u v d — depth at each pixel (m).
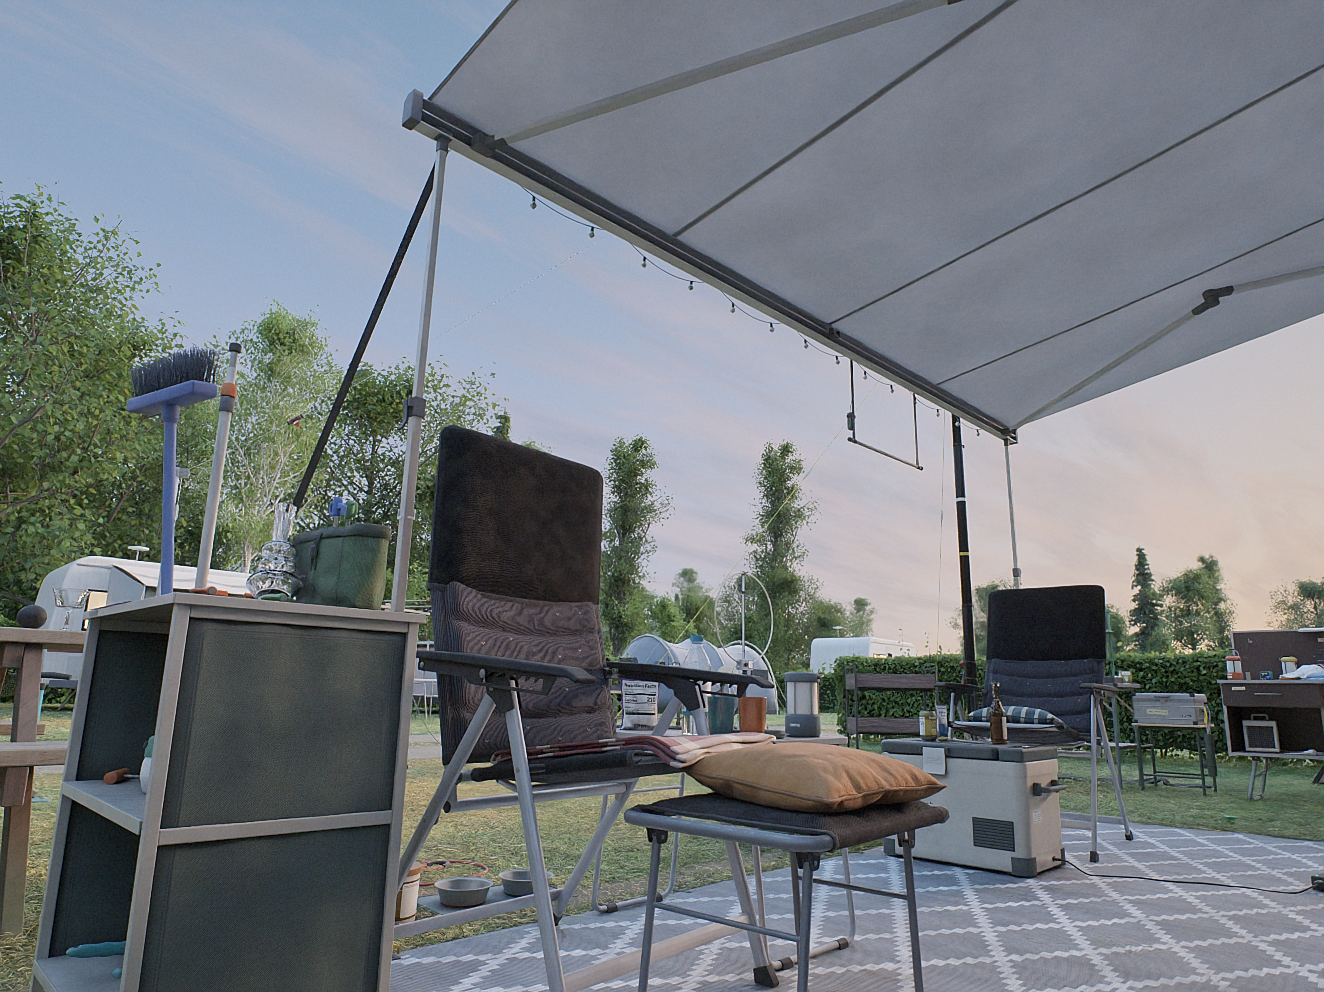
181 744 1.194
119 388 18.665
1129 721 8.040
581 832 3.532
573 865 2.928
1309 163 2.851
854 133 2.524
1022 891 2.644
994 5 2.139
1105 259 3.289
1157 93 2.469
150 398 1.781
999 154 2.655
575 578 2.143
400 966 1.818
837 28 2.074
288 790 1.290
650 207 2.769
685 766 1.458
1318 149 2.786
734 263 3.117
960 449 5.322
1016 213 2.960
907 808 1.450
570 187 2.641
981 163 2.688
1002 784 2.931
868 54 2.242
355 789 1.364
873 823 1.313
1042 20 2.188
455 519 1.879
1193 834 3.782
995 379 4.256
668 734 2.165
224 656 1.254
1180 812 4.496
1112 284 3.467
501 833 3.503
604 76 2.235
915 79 2.348
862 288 3.344
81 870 1.548
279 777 1.282
